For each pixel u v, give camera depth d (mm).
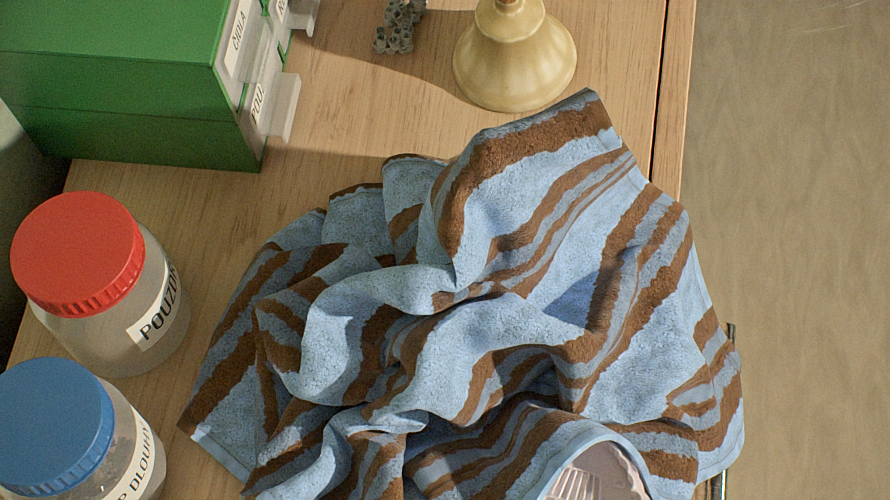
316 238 832
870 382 1592
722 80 1803
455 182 682
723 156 1751
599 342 722
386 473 724
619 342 773
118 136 856
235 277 839
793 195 1714
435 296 717
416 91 887
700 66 1817
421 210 766
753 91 1790
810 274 1662
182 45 769
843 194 1707
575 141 676
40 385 707
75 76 798
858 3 1832
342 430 745
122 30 779
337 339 724
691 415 807
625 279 773
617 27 891
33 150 882
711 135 1767
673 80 871
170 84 789
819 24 1825
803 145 1745
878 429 1566
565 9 903
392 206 821
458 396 718
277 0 876
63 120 848
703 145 1761
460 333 712
